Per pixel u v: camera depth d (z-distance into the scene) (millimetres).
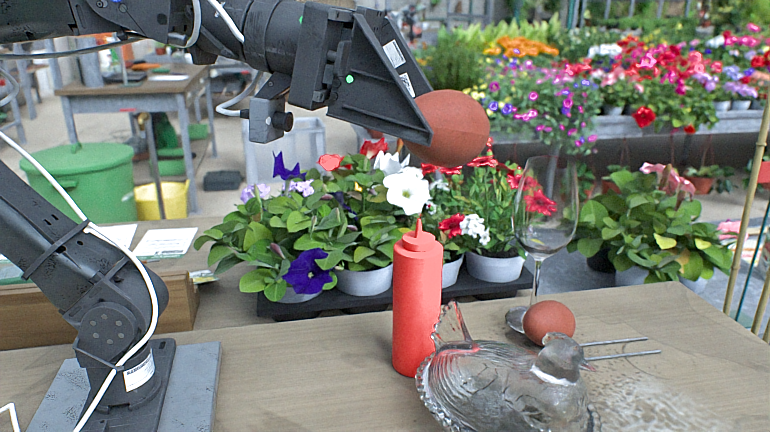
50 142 5089
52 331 776
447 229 824
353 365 648
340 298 826
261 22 392
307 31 364
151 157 2409
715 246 1070
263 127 429
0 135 493
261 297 828
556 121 2986
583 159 4587
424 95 394
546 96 2942
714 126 3048
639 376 630
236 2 400
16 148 498
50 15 398
